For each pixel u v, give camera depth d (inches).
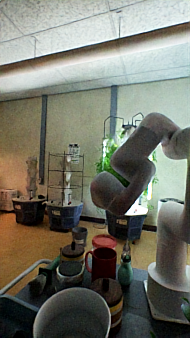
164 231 16.89
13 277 64.28
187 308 11.25
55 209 108.13
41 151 151.82
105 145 94.58
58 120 148.15
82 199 139.72
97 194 15.45
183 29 59.86
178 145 14.81
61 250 20.23
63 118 146.45
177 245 16.04
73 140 142.96
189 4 65.28
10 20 75.72
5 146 168.97
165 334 14.10
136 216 93.79
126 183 90.46
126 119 127.93
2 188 169.88
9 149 167.12
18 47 92.10
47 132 151.93
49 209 109.61
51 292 18.19
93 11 69.35
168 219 15.53
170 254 16.22
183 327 14.80
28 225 121.44
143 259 80.96
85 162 139.06
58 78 122.76
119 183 15.96
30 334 13.52
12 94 153.27
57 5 67.57
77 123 141.83
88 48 71.75
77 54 74.60
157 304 16.14
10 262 74.08
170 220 15.15
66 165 117.18
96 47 70.67
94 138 136.57
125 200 14.82
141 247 93.68
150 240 103.59
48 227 119.28
